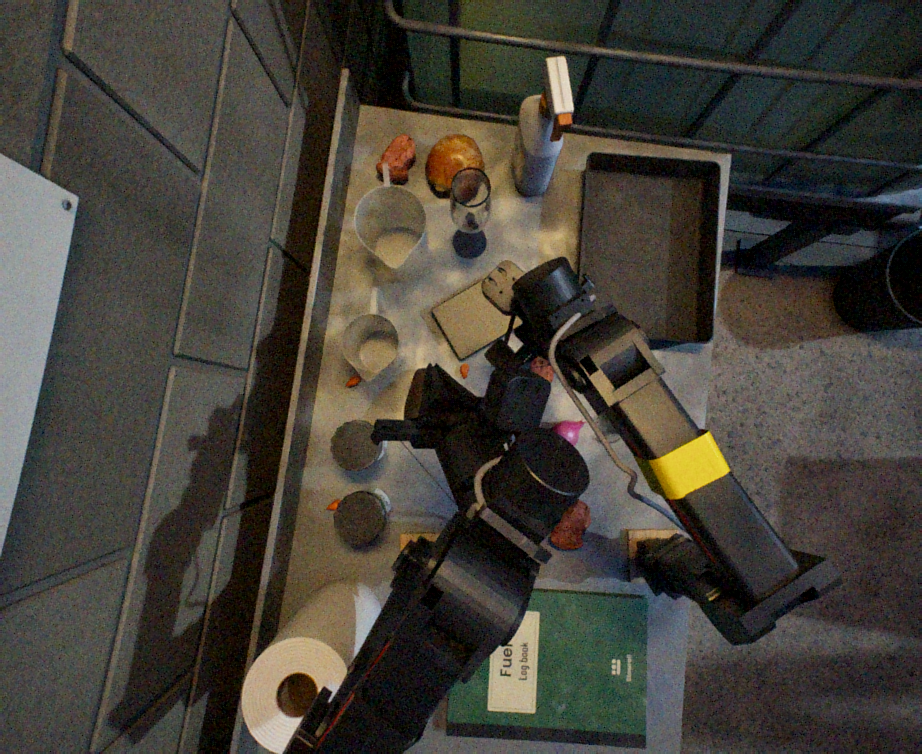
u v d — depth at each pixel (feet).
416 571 2.278
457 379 2.902
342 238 2.955
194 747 2.561
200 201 1.971
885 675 5.689
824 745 5.621
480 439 1.497
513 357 2.129
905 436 5.897
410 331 2.919
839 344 5.969
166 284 1.812
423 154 3.003
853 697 5.665
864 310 5.570
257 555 2.996
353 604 2.517
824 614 5.726
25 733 1.510
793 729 5.627
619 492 2.867
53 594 1.511
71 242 1.393
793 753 5.609
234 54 2.071
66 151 1.347
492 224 2.977
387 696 1.240
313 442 2.860
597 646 2.743
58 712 1.617
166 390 1.911
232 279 2.270
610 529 2.850
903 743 5.640
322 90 3.079
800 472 5.844
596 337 1.539
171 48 1.697
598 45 2.852
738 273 6.000
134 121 1.593
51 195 1.292
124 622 1.854
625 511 2.859
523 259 2.964
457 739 2.751
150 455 1.883
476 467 1.447
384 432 1.450
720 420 5.876
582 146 3.024
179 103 1.764
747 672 5.663
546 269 1.713
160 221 1.738
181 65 1.754
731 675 5.657
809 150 3.572
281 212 2.703
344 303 2.925
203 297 2.056
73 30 1.338
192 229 1.954
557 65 2.113
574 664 2.734
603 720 2.714
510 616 1.148
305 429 2.769
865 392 5.930
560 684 2.724
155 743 2.199
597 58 2.948
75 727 1.704
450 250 2.960
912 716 5.663
